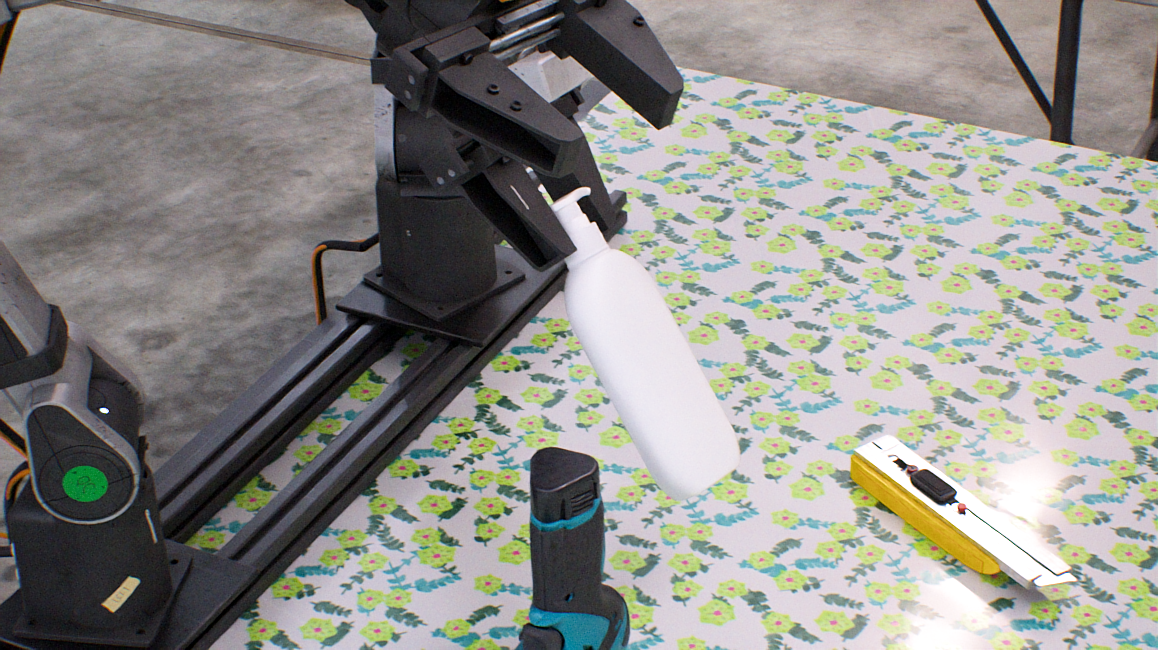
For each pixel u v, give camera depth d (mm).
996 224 1964
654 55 1243
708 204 2008
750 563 1601
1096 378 1771
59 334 1423
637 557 1610
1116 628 1532
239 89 4074
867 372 1788
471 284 1813
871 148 2081
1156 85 3284
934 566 1592
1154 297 1862
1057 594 1563
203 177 3817
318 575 1606
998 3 4258
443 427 1746
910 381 1776
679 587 1582
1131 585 1568
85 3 4387
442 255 1795
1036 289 1878
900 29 4183
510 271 1851
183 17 4322
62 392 1410
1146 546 1602
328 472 1652
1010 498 1651
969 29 4174
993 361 1795
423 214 1780
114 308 3492
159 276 3564
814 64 4080
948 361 1797
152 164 3859
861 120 2125
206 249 3626
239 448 1680
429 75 1199
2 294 1383
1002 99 3949
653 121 1241
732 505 1655
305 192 3764
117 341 3416
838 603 1563
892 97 3968
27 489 1489
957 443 1708
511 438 1732
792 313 1861
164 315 3471
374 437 1686
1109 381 1767
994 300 1867
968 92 3974
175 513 1620
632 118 2143
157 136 3940
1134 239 1937
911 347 1815
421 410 1743
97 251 3632
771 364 1802
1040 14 4215
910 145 2083
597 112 2155
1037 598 1560
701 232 1970
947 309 1858
